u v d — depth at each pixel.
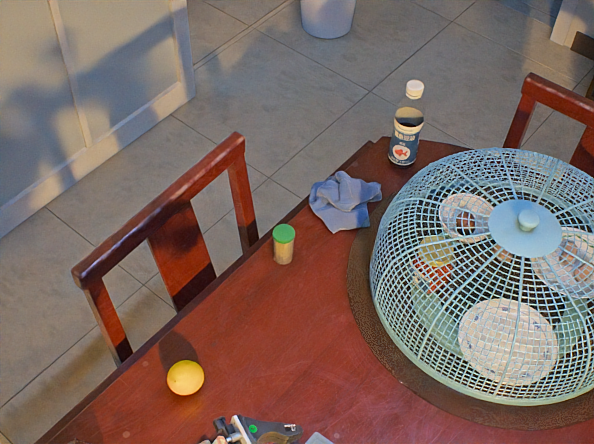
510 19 3.306
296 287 1.506
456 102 2.969
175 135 2.831
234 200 1.647
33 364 2.238
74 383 2.203
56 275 2.436
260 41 3.179
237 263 1.579
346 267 1.537
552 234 1.327
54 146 2.513
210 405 1.348
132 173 2.711
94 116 2.590
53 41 2.271
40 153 2.479
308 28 3.189
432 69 3.088
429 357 1.321
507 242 1.315
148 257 2.486
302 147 2.804
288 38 3.195
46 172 2.549
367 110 2.932
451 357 1.281
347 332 1.444
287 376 1.385
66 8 2.242
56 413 2.144
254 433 0.862
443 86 3.026
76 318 2.338
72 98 2.461
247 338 1.433
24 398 2.171
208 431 1.318
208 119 2.886
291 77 3.042
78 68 2.412
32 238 2.525
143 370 1.388
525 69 3.100
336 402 1.355
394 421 1.335
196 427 1.322
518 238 1.319
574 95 1.630
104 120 2.641
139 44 2.576
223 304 1.478
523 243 1.313
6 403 2.162
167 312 2.358
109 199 2.635
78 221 2.573
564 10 3.093
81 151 2.622
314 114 2.913
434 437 1.317
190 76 2.865
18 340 2.287
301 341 1.431
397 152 1.661
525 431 1.326
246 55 3.122
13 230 2.545
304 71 3.066
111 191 2.658
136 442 1.303
